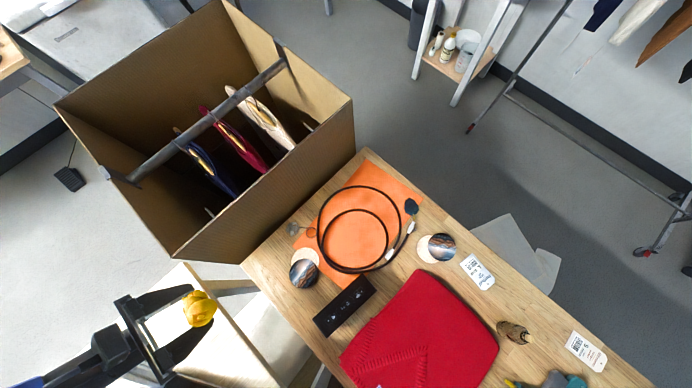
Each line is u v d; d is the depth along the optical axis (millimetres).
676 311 1392
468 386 538
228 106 616
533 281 1452
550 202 1600
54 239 1610
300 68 626
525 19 1519
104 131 682
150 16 1365
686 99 1274
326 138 586
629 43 1276
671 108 1338
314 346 586
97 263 1556
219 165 688
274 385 564
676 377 1299
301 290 624
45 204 1686
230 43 773
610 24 1276
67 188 1718
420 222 669
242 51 819
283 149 849
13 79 1134
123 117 694
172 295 414
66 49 1219
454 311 581
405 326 575
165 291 412
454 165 1696
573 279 1456
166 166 897
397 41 2044
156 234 477
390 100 1870
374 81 1927
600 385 548
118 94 651
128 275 1529
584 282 1450
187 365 580
